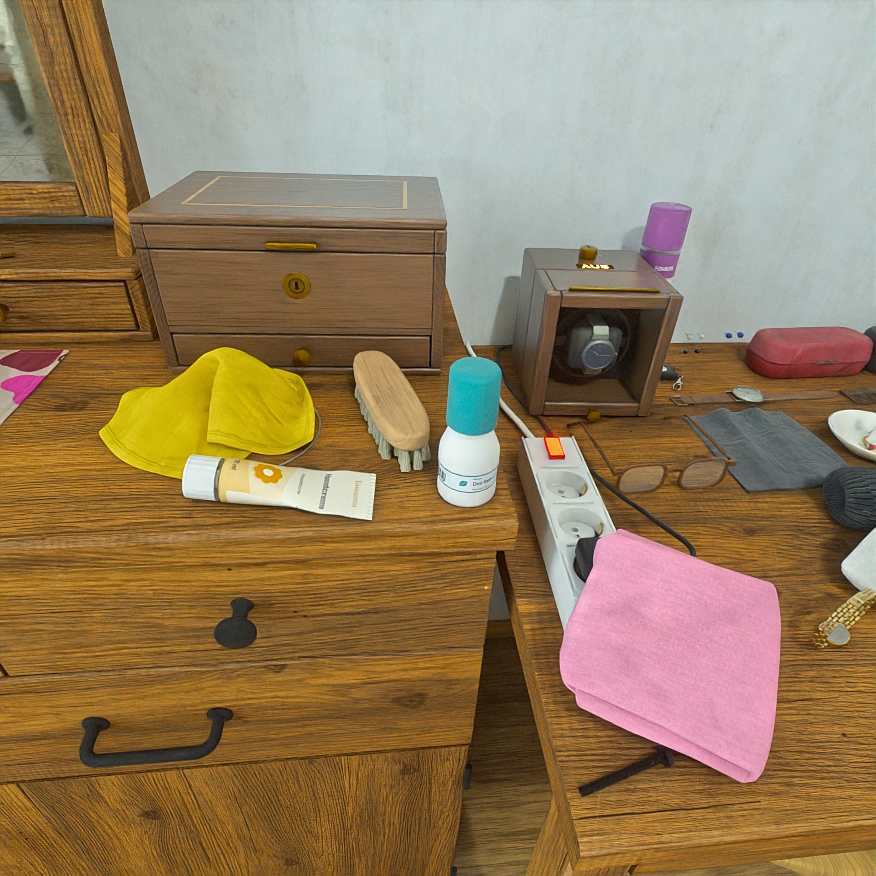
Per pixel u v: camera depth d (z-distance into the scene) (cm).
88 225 68.4
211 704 51.4
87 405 50.5
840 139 75.8
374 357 52.0
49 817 60.8
